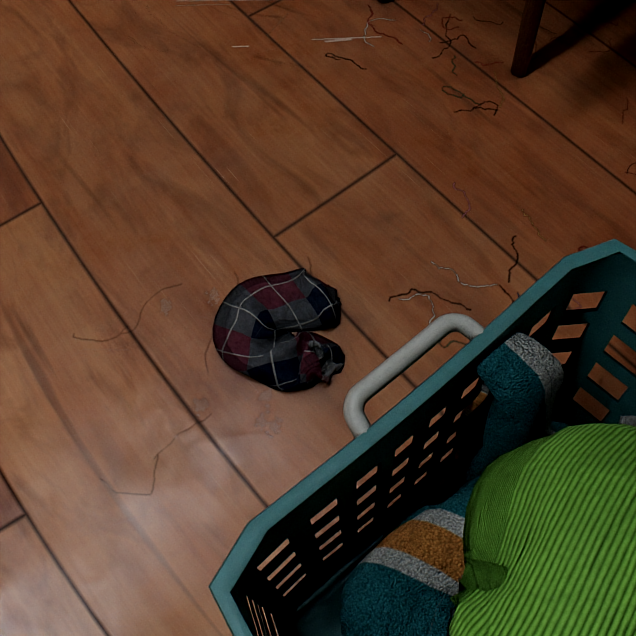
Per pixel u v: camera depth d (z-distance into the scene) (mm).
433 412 502
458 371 487
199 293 800
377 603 450
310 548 502
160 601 566
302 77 1036
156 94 997
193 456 671
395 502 618
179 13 1110
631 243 874
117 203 873
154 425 690
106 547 597
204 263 827
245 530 404
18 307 765
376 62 1065
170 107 984
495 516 316
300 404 719
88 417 688
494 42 1108
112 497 632
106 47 1052
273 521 408
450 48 1094
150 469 657
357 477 468
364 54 1074
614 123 1010
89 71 1018
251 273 823
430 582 466
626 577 259
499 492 327
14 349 730
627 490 294
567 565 268
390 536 502
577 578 262
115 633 540
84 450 663
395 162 945
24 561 575
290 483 659
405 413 464
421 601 459
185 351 750
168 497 639
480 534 313
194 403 710
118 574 580
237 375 736
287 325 776
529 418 507
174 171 913
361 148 957
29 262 806
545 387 509
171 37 1074
